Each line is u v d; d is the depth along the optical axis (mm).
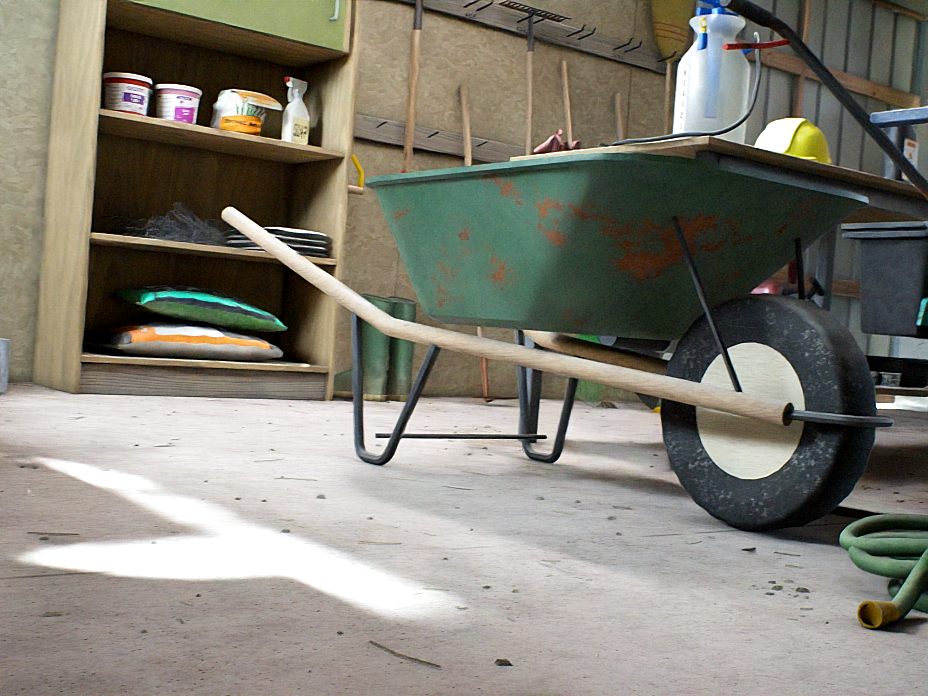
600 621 1220
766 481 1860
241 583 1267
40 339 3871
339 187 4147
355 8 4120
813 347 1791
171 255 4166
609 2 5373
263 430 2936
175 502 1758
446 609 1221
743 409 1823
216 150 4204
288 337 4389
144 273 4111
